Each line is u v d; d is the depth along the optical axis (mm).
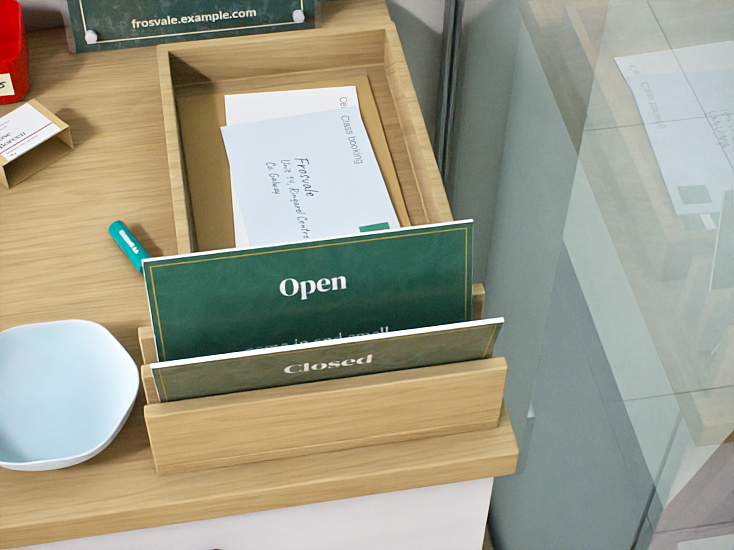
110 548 883
